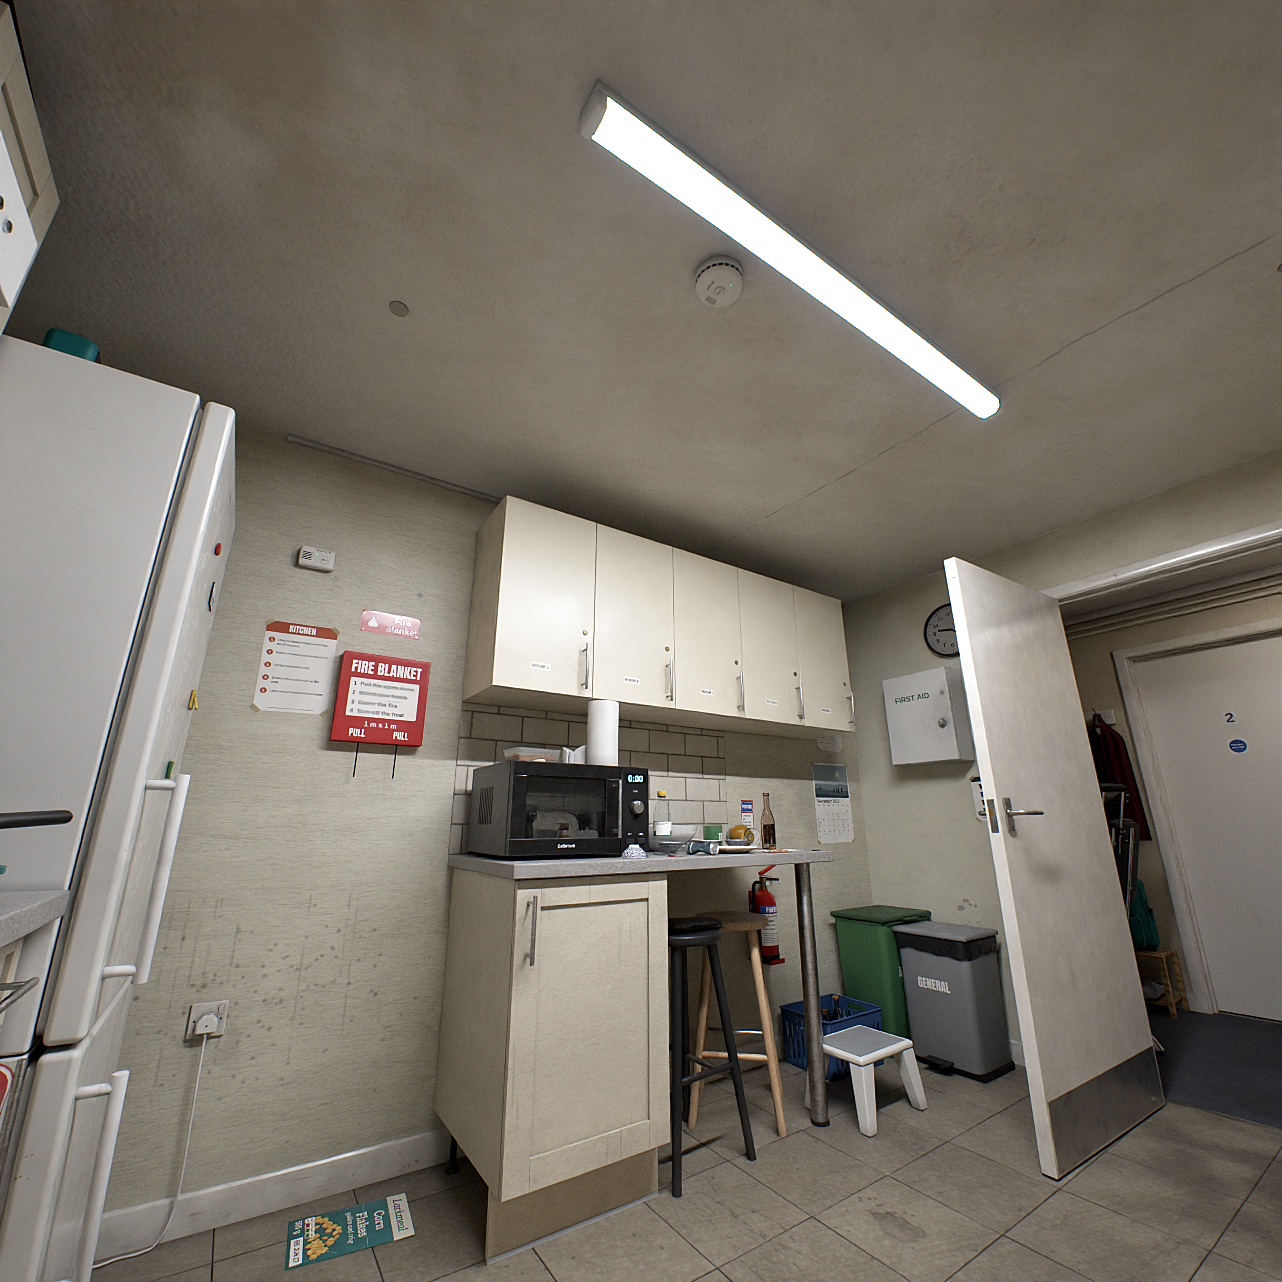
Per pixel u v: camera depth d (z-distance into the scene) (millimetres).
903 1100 2152
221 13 956
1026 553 2796
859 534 2765
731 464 2225
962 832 2831
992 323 1586
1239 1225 1421
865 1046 2100
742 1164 1753
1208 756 3272
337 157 1181
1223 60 1012
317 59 1022
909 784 3102
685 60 1030
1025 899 1894
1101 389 1826
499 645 1965
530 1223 1412
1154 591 3444
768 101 1091
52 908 803
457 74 1048
